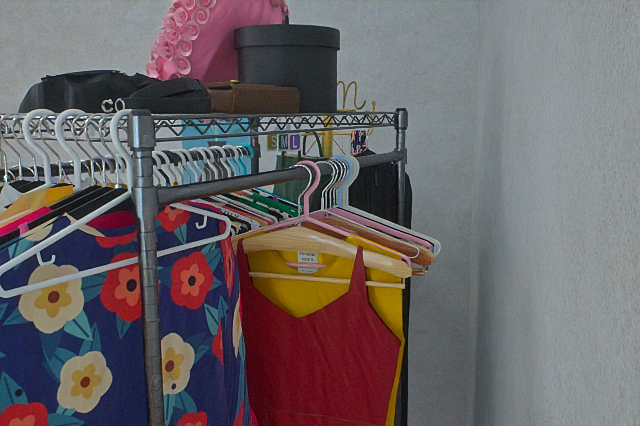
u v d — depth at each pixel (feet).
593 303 1.679
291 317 4.133
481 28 7.529
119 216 3.104
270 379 4.257
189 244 3.230
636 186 1.336
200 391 3.456
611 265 1.513
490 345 4.928
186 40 4.408
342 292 4.105
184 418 3.382
